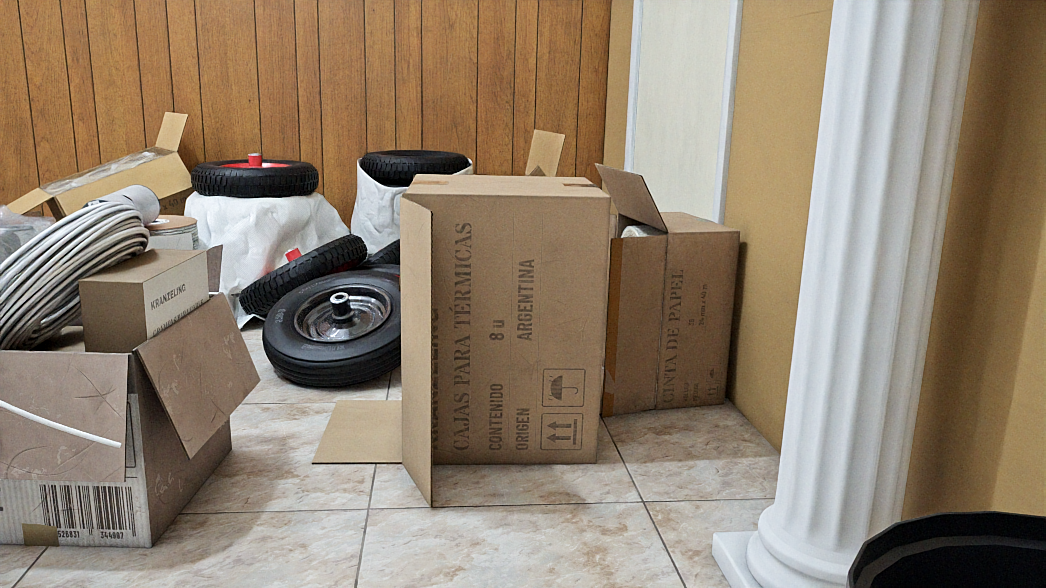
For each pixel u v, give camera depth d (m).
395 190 2.496
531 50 2.884
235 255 2.251
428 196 1.261
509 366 1.338
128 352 1.087
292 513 1.207
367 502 1.244
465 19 2.836
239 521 1.181
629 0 2.602
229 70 2.799
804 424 0.944
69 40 2.726
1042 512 0.820
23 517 1.094
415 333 1.227
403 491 1.281
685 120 2.016
